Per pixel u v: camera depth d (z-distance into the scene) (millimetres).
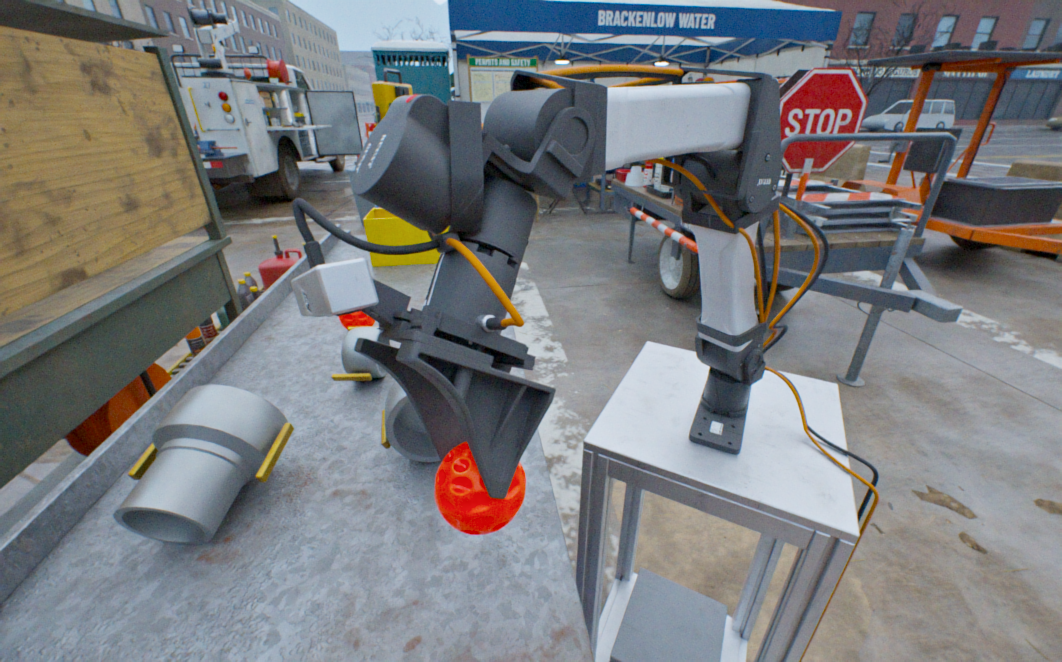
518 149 296
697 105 370
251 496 474
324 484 489
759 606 982
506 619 360
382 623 357
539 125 276
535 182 292
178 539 418
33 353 829
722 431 628
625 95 313
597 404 2102
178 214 1289
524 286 3503
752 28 5098
